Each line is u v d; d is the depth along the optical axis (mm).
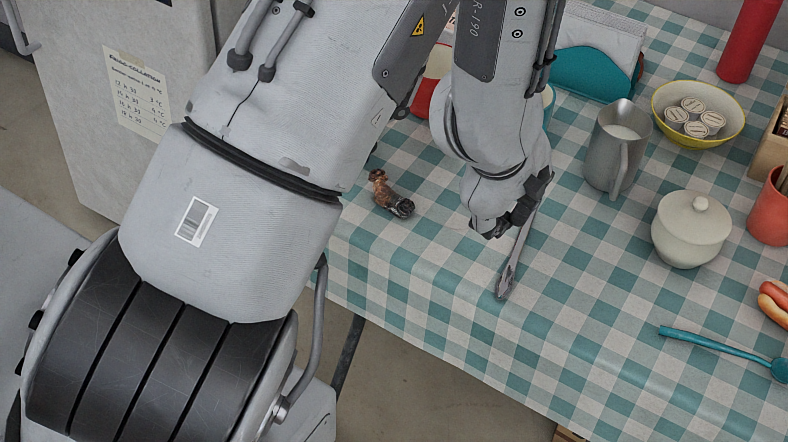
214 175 418
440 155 1274
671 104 1358
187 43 1490
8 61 2516
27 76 2476
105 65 1668
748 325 1097
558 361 1093
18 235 758
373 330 1958
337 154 435
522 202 1020
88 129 1861
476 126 730
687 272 1150
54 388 423
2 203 781
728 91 1409
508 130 742
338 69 427
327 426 685
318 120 428
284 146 421
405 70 453
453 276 1125
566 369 1094
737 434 1004
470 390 1867
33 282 725
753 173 1267
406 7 434
